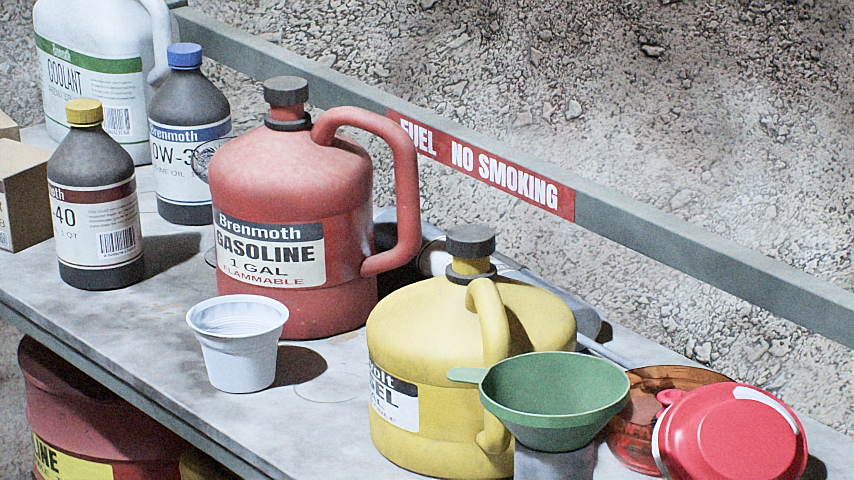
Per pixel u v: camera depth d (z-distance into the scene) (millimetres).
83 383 2652
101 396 2633
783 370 2833
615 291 3093
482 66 3346
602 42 3123
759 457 1928
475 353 1941
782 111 2908
